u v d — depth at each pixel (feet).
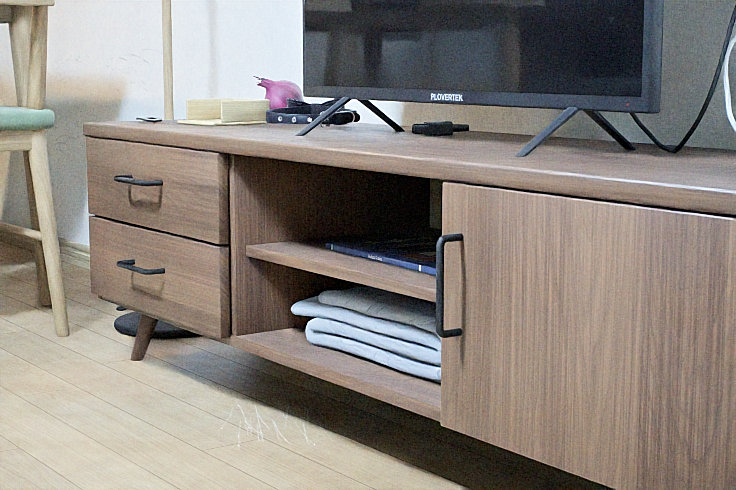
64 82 11.047
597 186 4.204
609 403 4.248
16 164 12.131
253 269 6.394
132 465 5.704
